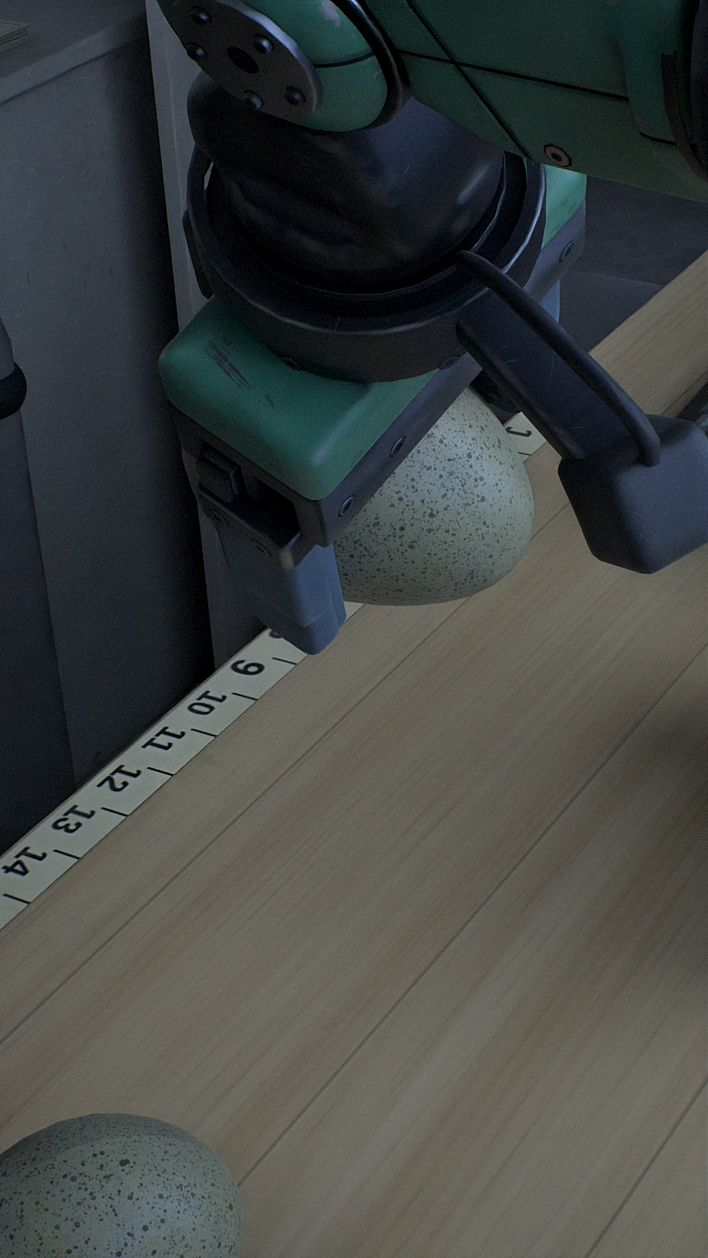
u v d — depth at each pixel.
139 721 2.299
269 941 0.678
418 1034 0.638
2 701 1.770
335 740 0.768
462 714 0.777
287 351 0.374
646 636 0.813
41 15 2.041
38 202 1.981
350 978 0.661
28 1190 0.515
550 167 0.398
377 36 0.298
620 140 0.284
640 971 0.656
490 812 0.727
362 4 0.294
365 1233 0.574
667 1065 0.621
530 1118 0.606
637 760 0.747
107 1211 0.510
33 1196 0.513
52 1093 0.626
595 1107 0.608
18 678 1.770
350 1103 0.616
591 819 0.721
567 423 0.363
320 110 0.313
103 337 2.106
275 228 0.353
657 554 0.358
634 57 0.263
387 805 0.734
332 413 0.384
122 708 2.267
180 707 0.791
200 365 0.389
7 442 1.681
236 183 0.356
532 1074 0.621
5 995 0.663
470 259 0.358
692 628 0.816
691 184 0.282
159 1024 0.648
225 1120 0.613
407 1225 0.575
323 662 0.811
